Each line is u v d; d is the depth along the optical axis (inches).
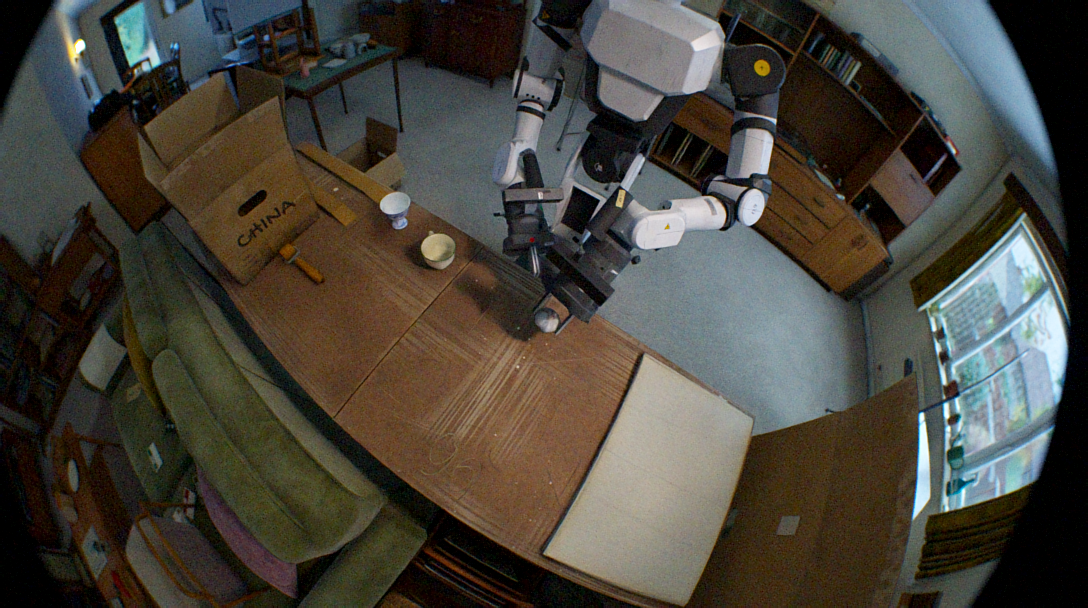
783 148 65.68
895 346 59.72
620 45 18.59
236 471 15.19
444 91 103.14
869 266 64.88
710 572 19.69
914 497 6.15
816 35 42.66
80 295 32.84
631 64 19.36
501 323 28.91
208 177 16.60
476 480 21.84
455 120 93.22
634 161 29.48
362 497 19.43
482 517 20.50
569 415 25.54
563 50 24.59
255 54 71.26
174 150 20.21
